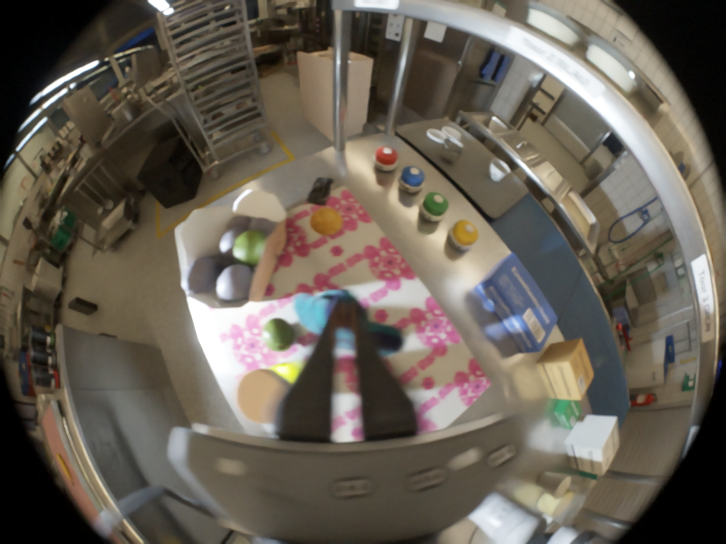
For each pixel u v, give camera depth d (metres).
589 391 0.391
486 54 0.977
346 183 0.538
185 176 1.352
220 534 0.345
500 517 0.144
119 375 0.557
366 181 0.546
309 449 0.060
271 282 0.421
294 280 0.427
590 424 0.264
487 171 0.673
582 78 0.059
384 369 0.083
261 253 0.327
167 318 1.157
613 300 1.168
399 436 0.066
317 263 0.445
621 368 0.416
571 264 0.574
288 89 2.472
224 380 0.340
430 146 0.700
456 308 0.435
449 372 0.381
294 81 2.631
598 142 2.130
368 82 1.404
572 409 0.307
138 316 1.115
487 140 0.782
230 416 0.989
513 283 0.397
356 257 0.457
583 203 0.652
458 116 0.778
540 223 0.624
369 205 0.516
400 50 0.354
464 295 0.448
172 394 0.927
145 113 0.862
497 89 1.475
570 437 0.294
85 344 0.395
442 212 0.478
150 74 1.281
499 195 0.640
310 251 0.454
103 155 0.779
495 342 0.412
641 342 0.934
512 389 0.371
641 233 0.807
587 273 0.564
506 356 0.400
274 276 0.427
